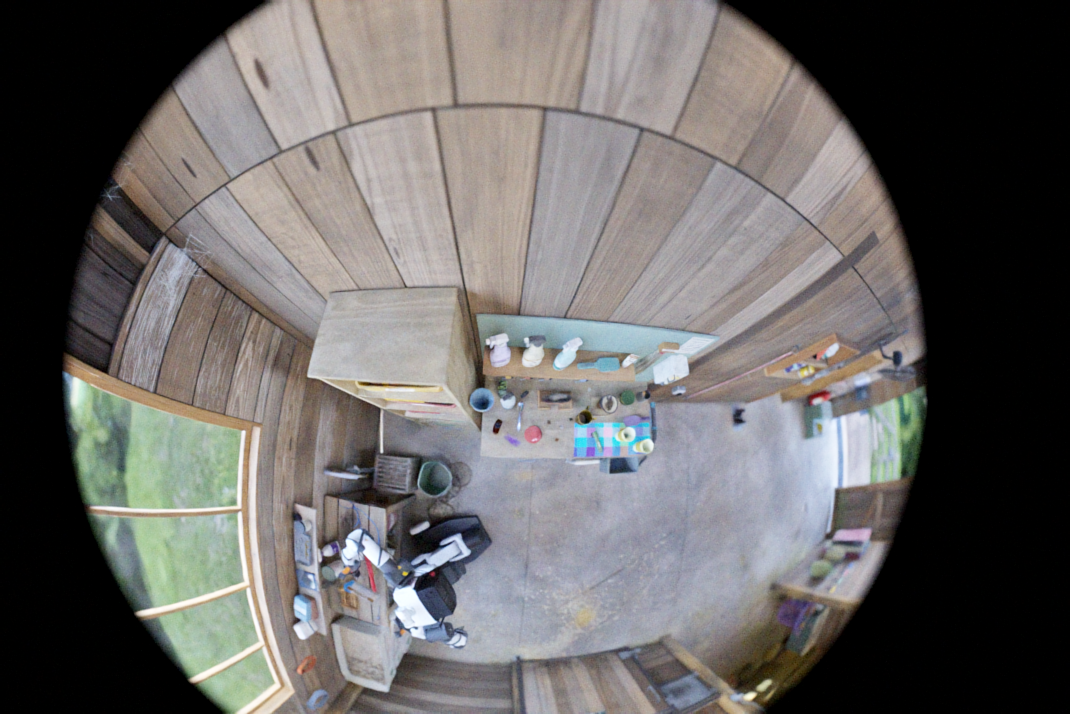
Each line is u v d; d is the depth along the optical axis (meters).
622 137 0.329
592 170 0.417
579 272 0.750
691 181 0.372
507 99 0.292
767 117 0.141
